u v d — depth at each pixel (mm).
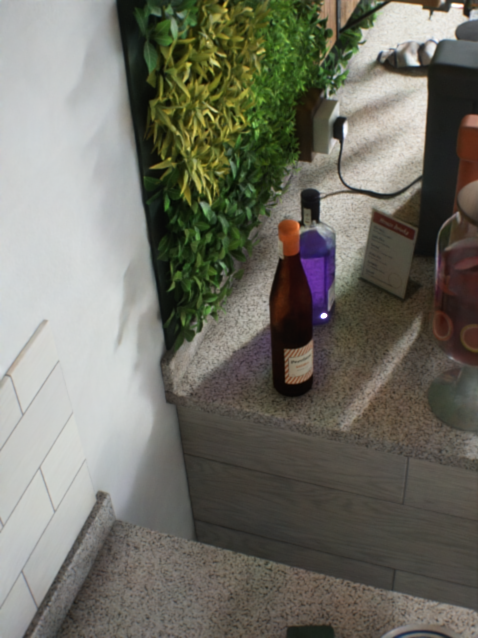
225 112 1490
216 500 1868
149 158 1380
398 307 1766
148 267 1477
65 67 1110
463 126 1478
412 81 2378
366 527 1764
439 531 1700
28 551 1236
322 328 1736
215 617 1351
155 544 1450
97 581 1405
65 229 1194
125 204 1352
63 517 1324
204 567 1415
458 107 1630
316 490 1738
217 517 1908
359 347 1695
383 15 2668
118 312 1401
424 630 1296
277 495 1789
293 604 1360
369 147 2162
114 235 1337
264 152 1812
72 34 1109
